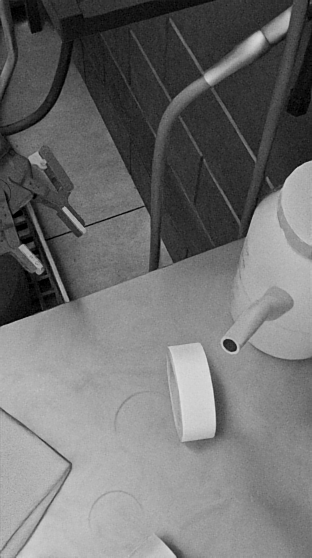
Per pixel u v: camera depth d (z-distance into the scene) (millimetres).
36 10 2236
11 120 2144
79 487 775
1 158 697
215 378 838
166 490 776
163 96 1447
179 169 1530
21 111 2161
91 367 840
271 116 775
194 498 772
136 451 795
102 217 1988
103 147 2104
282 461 794
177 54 1269
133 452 794
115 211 1999
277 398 828
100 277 1900
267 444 802
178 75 1307
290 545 751
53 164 723
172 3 802
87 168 2066
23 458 777
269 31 670
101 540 749
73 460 788
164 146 768
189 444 800
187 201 1560
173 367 741
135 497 771
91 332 861
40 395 823
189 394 714
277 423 814
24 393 823
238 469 788
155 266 1061
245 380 838
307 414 820
